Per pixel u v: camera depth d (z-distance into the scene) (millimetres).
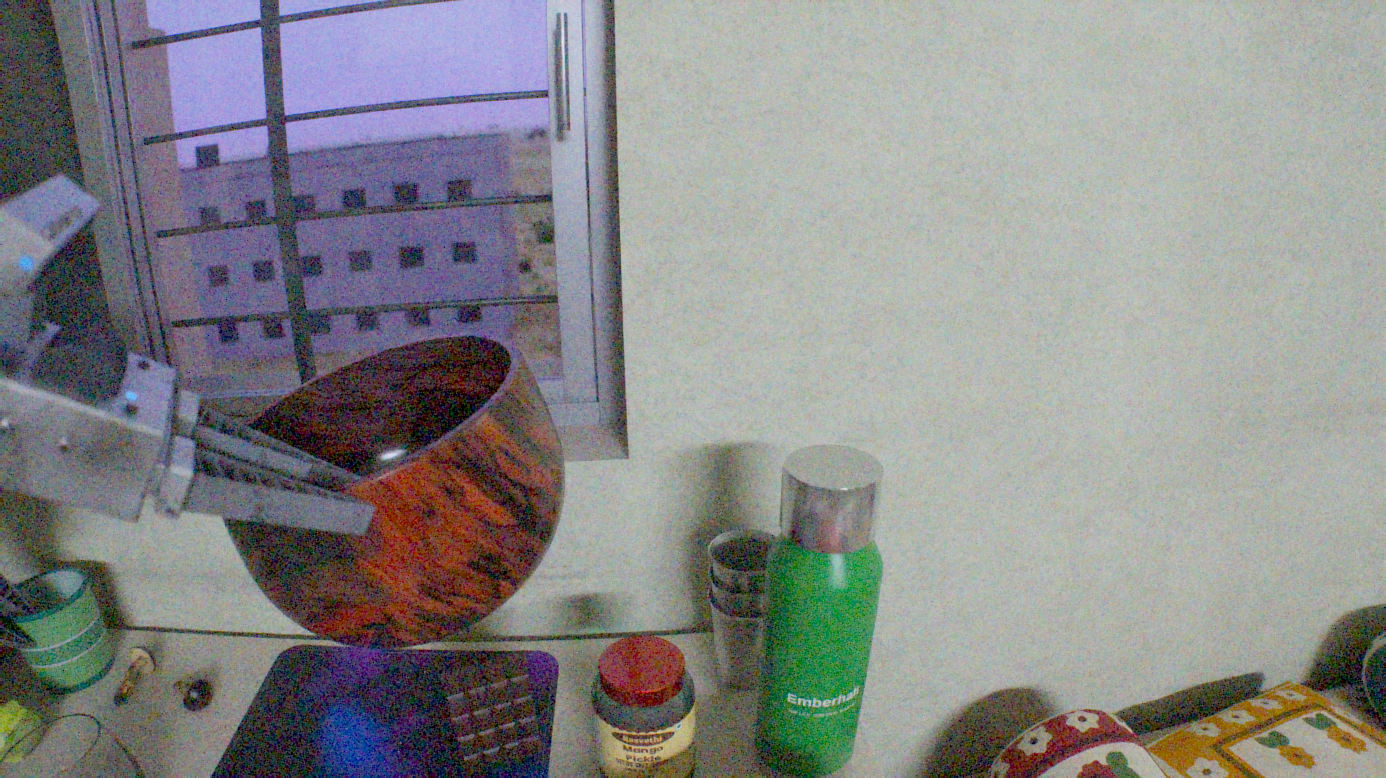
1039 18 585
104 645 636
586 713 648
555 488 452
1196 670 919
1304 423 777
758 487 728
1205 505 803
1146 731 908
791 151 616
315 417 528
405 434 575
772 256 647
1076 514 782
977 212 647
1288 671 955
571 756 597
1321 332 731
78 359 248
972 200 643
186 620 734
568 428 774
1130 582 832
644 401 686
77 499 252
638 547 741
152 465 266
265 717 609
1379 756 701
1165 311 701
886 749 890
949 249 658
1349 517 847
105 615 725
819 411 705
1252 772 698
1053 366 711
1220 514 812
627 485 715
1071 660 870
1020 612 826
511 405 418
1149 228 666
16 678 619
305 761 564
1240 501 809
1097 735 689
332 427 541
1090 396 728
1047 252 667
